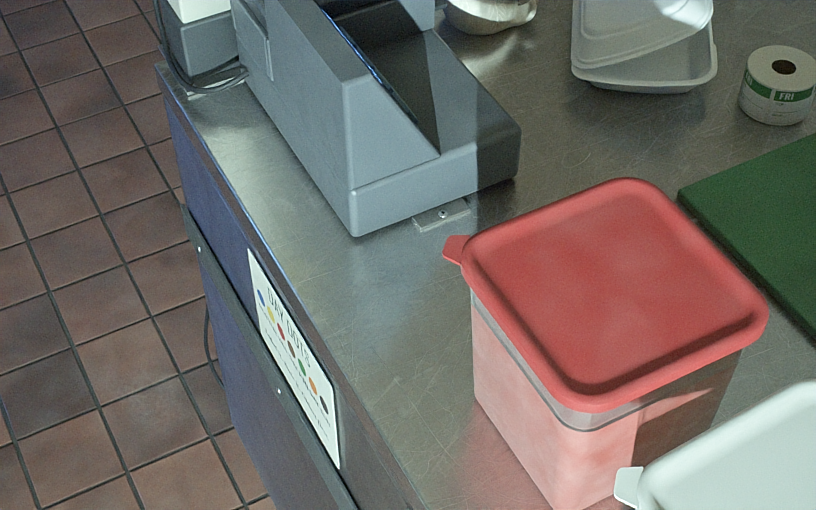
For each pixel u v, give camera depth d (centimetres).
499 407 101.4
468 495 100.8
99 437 212.8
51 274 239.2
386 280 117.2
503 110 122.9
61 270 239.9
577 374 86.0
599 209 97.2
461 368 109.8
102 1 301.3
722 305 90.2
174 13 132.9
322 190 123.5
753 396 107.4
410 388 108.4
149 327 229.8
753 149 129.4
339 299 115.6
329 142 114.9
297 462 152.1
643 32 128.8
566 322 89.2
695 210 122.0
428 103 123.7
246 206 124.2
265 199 124.9
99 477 207.3
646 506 78.4
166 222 248.7
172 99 137.4
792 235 119.0
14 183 257.0
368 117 109.0
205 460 209.4
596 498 99.0
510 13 142.2
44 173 259.0
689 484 79.8
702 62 136.1
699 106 134.3
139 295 235.7
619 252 94.0
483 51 141.3
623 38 129.6
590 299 90.7
